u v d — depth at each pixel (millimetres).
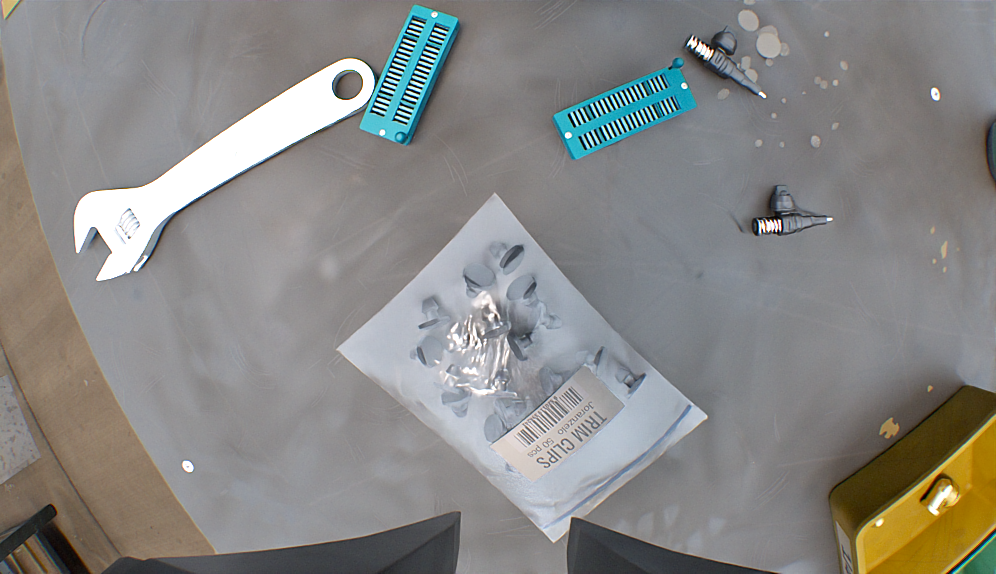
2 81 1140
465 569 297
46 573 1210
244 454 289
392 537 84
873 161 256
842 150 256
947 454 228
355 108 250
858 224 262
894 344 271
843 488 277
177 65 256
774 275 267
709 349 274
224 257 272
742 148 258
